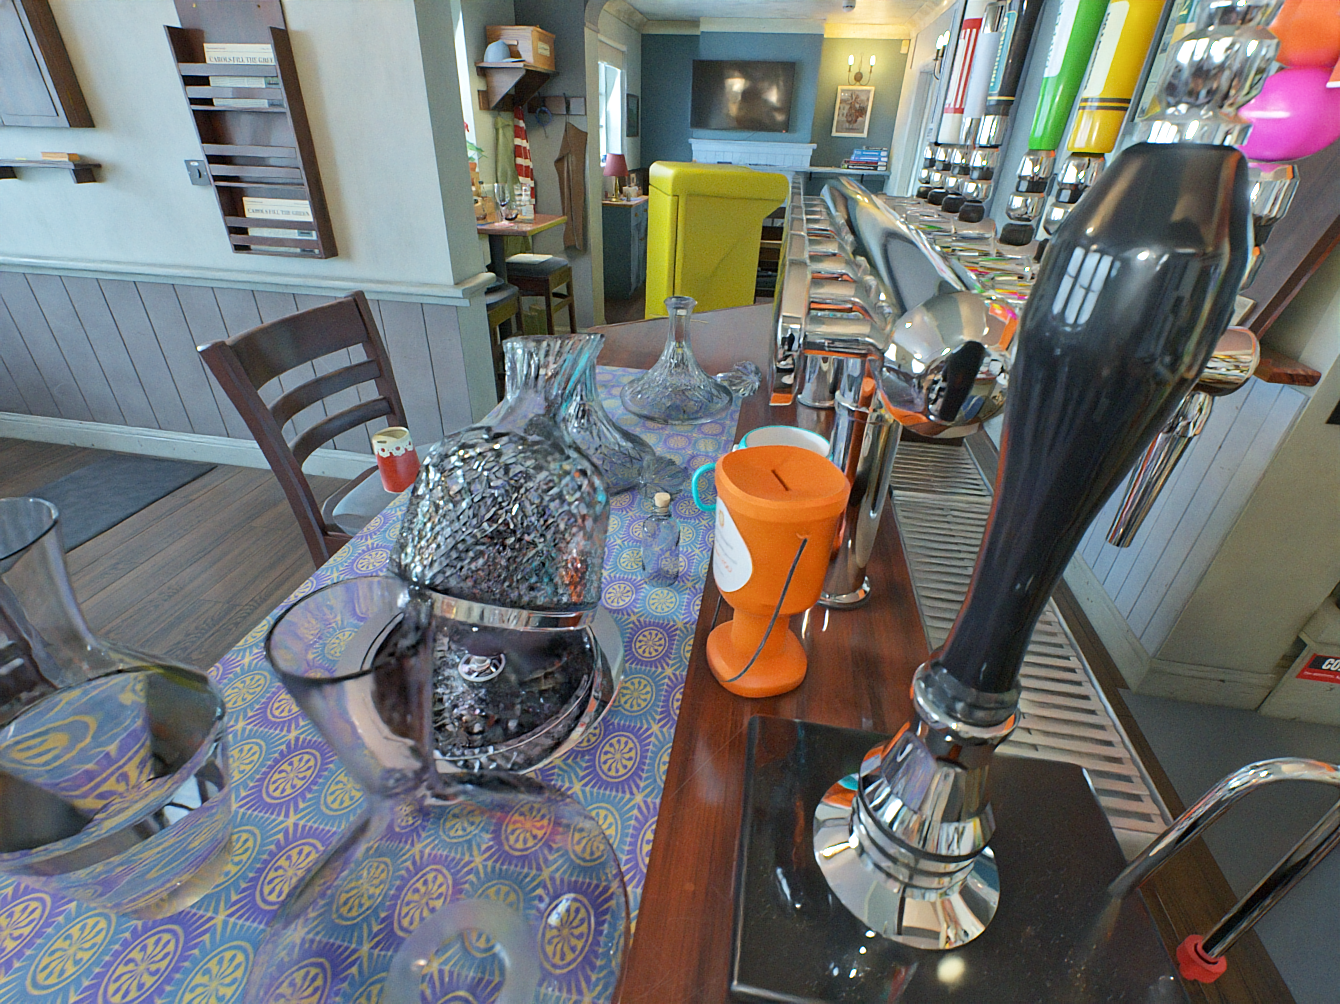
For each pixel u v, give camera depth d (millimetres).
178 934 360
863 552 606
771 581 460
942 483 923
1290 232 1397
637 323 1520
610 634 550
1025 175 584
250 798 433
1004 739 276
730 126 6863
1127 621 2059
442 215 2293
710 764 471
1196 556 1777
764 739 426
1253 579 1727
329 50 2078
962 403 303
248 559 2418
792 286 341
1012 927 329
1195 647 1870
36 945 352
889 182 6826
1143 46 439
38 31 2127
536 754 443
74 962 346
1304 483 1572
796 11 5912
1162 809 479
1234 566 1717
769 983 303
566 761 452
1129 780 506
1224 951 351
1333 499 1579
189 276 2528
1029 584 239
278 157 2203
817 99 6895
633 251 6128
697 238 3587
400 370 2655
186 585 2272
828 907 334
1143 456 382
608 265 6097
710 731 497
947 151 920
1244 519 1645
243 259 2515
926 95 5804
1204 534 1755
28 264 2627
